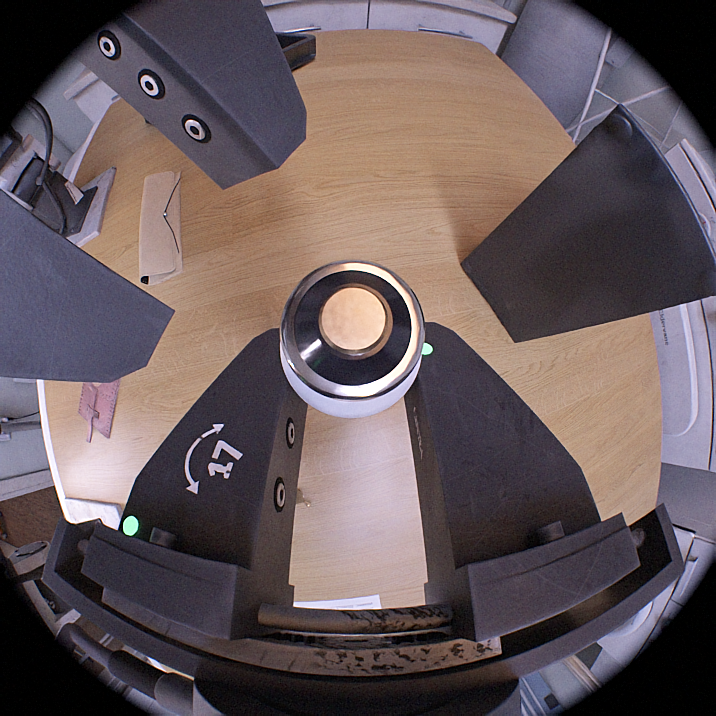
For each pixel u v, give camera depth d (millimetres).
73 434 244
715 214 143
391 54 330
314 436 259
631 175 70
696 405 260
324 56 324
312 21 344
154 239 254
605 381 275
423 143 299
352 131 298
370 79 315
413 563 247
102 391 244
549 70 507
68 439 242
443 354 77
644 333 286
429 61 332
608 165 79
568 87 530
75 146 666
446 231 285
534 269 186
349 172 289
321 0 278
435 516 50
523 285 209
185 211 279
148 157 289
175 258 266
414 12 326
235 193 283
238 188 283
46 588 82
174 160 288
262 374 73
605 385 274
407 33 350
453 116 310
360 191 287
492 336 274
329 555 245
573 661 153
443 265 280
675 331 305
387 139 298
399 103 309
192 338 264
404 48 337
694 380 265
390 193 288
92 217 264
